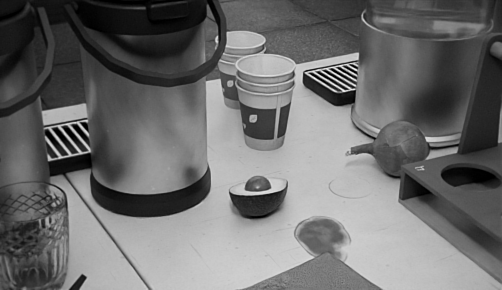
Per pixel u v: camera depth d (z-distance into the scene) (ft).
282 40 12.576
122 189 3.299
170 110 3.161
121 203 3.315
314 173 3.705
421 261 3.118
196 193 3.397
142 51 3.021
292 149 3.908
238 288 2.937
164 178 3.280
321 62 4.922
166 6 2.933
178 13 2.967
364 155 3.873
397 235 3.272
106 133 3.211
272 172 3.702
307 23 13.319
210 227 3.285
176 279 2.975
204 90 3.307
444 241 3.244
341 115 4.263
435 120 3.862
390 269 3.066
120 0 2.933
